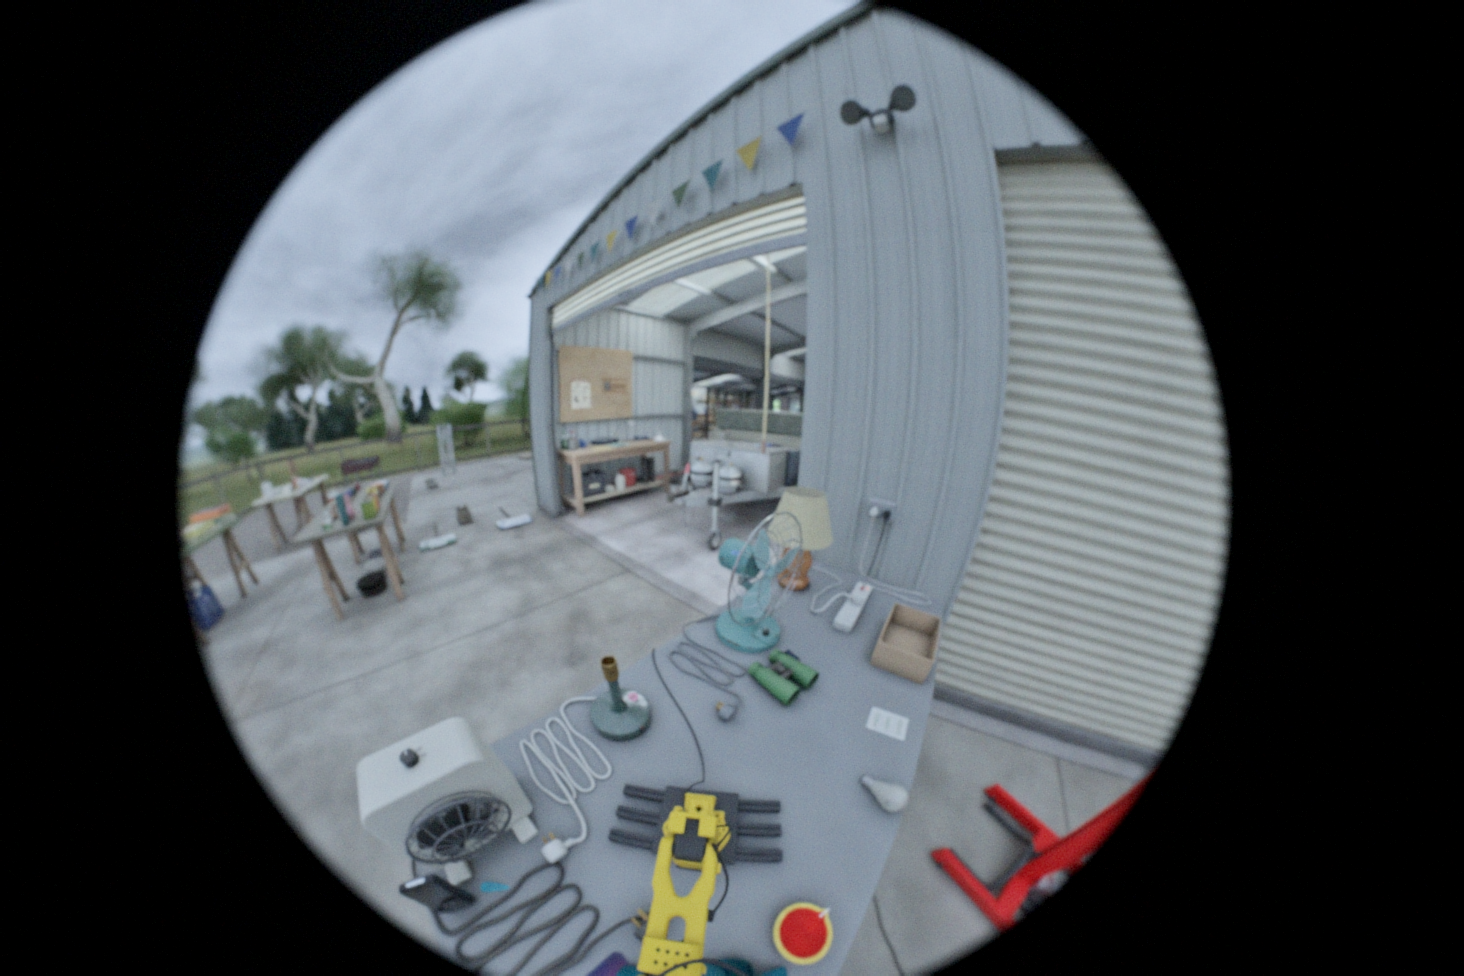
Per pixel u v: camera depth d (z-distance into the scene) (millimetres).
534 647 1682
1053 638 830
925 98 538
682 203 1541
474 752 283
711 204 1407
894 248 935
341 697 883
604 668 532
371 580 1802
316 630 1216
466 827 225
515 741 488
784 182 1113
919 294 937
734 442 3760
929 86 490
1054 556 830
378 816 153
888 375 1132
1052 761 672
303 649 1026
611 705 585
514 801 318
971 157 565
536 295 3191
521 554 2855
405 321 13375
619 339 4514
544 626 1890
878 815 350
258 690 624
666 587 2483
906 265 931
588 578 2543
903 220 861
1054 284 612
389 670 1184
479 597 2083
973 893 348
